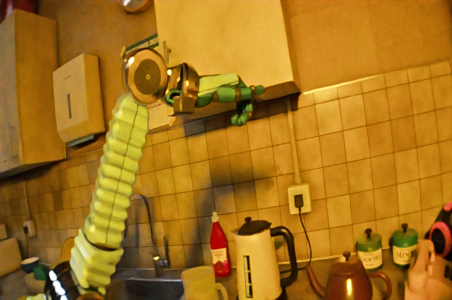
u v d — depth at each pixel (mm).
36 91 1480
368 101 1039
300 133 1145
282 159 1177
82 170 1597
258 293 861
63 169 1664
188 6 941
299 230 1165
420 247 665
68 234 1684
